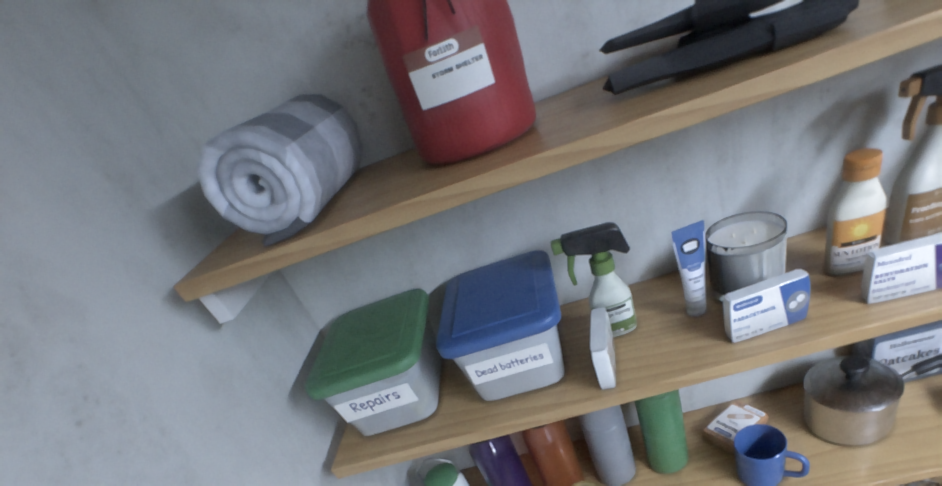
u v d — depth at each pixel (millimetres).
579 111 514
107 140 520
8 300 391
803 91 640
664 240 763
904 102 655
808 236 753
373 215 465
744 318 601
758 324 610
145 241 532
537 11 574
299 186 462
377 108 630
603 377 620
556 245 629
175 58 587
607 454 856
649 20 584
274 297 732
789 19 430
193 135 639
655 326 702
